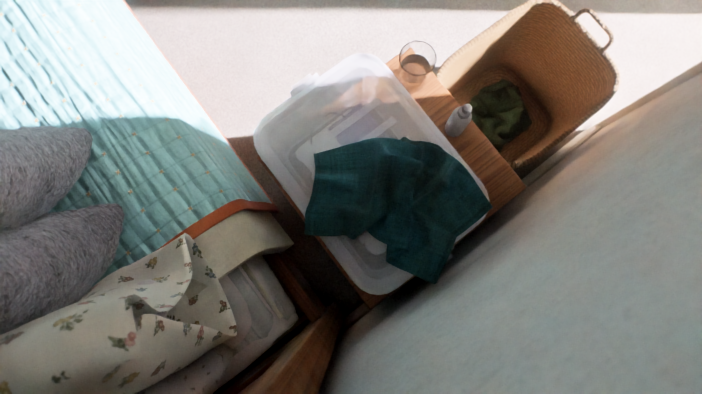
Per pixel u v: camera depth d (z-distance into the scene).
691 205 0.309
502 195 0.879
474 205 0.739
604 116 1.375
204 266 0.749
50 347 0.375
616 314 0.246
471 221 0.732
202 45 1.425
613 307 0.255
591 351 0.229
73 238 0.598
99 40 0.836
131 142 0.784
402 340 0.572
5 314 0.428
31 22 0.814
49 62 0.800
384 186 0.729
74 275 0.572
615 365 0.204
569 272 0.362
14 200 0.540
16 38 0.808
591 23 1.421
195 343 0.576
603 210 0.458
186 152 0.808
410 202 0.709
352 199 0.741
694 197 0.318
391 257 0.730
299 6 1.441
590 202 0.531
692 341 0.182
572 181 0.766
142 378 0.481
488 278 0.550
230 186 0.827
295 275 0.989
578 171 0.821
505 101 1.318
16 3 0.819
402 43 1.418
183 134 0.824
